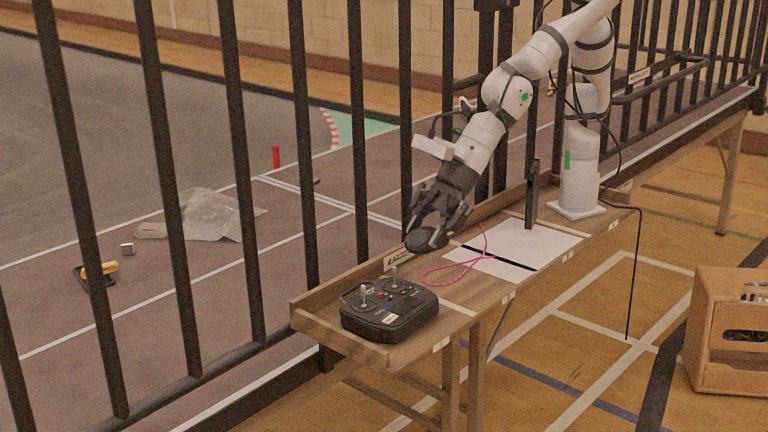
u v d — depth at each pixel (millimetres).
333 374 1829
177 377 1637
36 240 4177
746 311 2659
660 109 2824
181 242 1313
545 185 2189
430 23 6802
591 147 1913
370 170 2801
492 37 1855
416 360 1412
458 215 1423
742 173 4914
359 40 1518
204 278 2050
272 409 1695
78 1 10944
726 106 3483
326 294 1581
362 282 1597
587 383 2896
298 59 1414
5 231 4297
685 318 3309
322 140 5716
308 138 1480
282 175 2772
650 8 5433
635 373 2948
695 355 2813
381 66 7331
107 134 5970
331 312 1563
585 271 3726
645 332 3214
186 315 1365
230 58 1297
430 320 1527
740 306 2655
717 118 3408
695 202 4490
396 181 2692
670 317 3318
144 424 1496
